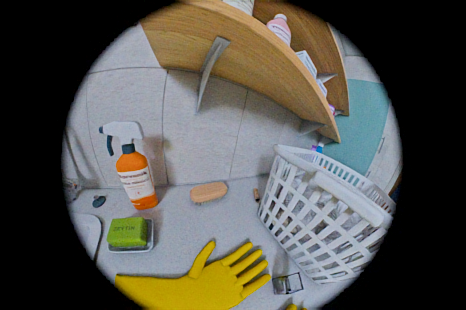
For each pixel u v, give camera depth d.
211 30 0.060
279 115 0.387
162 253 0.123
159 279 0.074
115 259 0.062
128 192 0.153
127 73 0.109
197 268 0.110
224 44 0.086
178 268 0.109
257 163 0.467
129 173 0.142
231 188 0.374
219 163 0.368
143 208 0.189
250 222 0.246
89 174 0.136
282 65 0.112
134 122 0.125
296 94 0.207
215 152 0.338
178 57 0.119
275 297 0.074
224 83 0.238
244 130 0.348
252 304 0.066
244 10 0.058
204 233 0.194
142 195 0.177
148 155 0.236
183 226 0.196
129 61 0.094
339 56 0.129
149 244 0.125
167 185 0.302
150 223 0.166
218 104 0.264
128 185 0.148
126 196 0.202
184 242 0.161
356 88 0.372
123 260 0.071
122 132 0.115
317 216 0.113
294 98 0.240
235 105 0.287
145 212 0.189
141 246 0.113
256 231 0.221
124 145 0.128
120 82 0.110
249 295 0.083
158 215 0.198
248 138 0.373
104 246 0.066
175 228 0.184
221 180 0.405
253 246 0.182
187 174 0.327
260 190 0.394
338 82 0.272
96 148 0.134
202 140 0.297
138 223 0.128
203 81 0.172
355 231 0.055
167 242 0.148
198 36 0.070
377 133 0.305
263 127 0.380
